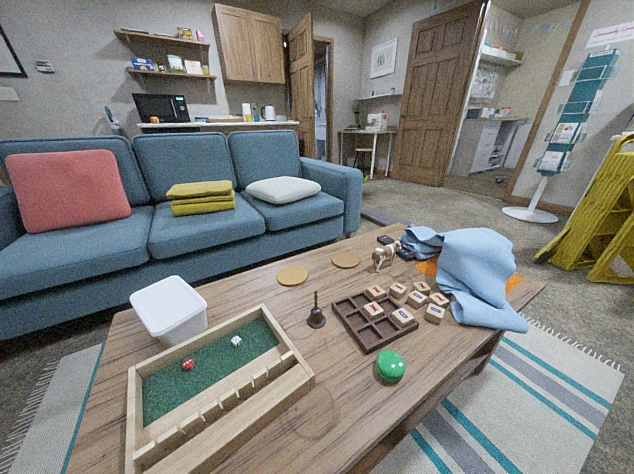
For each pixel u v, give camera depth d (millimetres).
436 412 722
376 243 876
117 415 367
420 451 637
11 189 1146
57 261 836
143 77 2574
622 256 1195
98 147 1202
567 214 2178
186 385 400
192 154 1415
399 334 479
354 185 1421
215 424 321
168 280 570
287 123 3034
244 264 1255
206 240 1060
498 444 648
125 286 985
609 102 1817
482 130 3463
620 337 962
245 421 323
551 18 3530
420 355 451
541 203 2321
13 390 814
